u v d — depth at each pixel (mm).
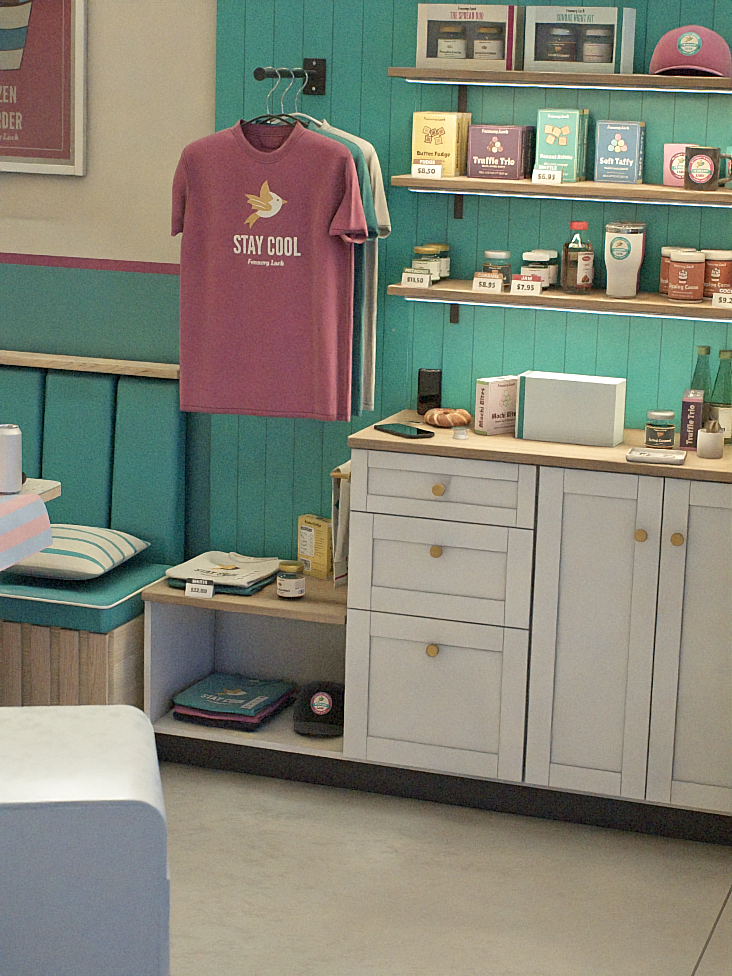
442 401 5174
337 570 5010
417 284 4902
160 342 5435
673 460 4582
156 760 2729
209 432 5437
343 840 4730
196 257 4973
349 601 4900
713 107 4814
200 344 5016
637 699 4706
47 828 2502
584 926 4297
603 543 4671
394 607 4865
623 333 4987
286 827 4800
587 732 4769
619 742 4748
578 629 4729
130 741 2720
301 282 4915
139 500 5410
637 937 4250
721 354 4802
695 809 4729
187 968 4046
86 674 5099
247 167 4884
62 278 5496
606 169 4852
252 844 4690
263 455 5366
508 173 4863
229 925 4251
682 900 4445
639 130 4805
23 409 5500
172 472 5377
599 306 4749
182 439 5393
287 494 5365
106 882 2527
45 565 5116
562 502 4679
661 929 4293
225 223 4926
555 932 4263
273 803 4951
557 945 4201
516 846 4724
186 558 5530
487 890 4469
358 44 5073
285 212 4876
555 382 4792
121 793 2527
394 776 5014
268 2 5130
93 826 2510
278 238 4894
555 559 4709
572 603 4722
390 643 4893
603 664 4725
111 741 2716
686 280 4717
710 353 4925
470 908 4372
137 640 5186
